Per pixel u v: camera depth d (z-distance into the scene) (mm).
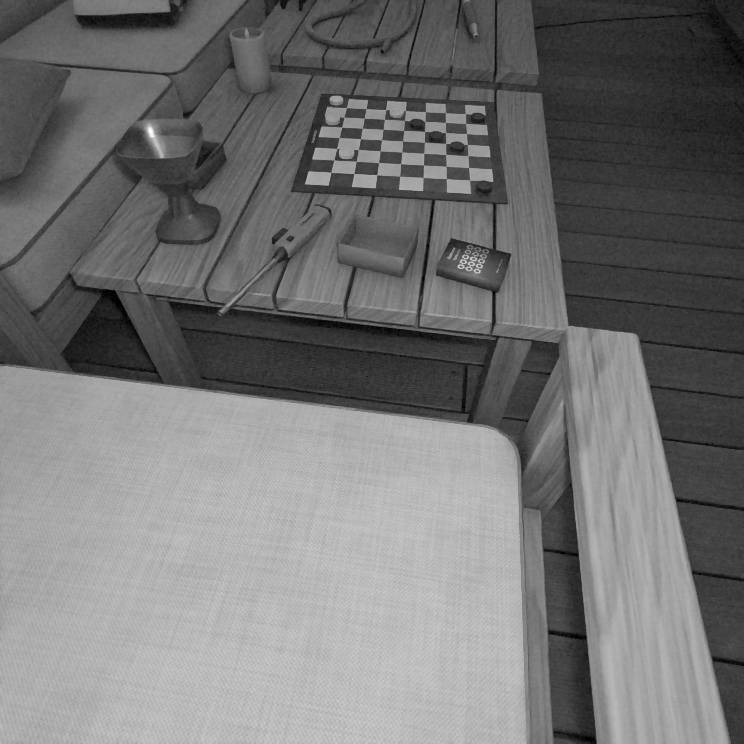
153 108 1134
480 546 531
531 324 671
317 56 1191
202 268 730
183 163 662
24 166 884
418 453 593
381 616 483
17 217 860
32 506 546
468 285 715
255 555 517
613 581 346
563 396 488
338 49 1215
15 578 502
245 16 1548
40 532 529
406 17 1351
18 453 585
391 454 591
